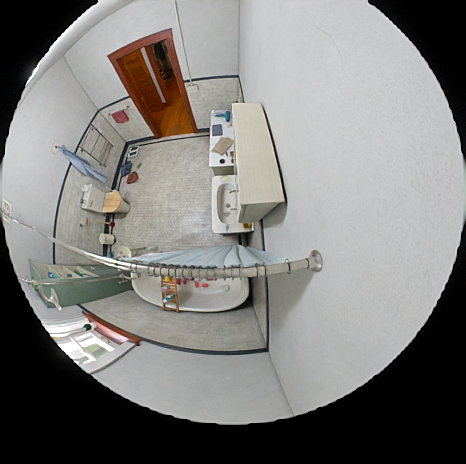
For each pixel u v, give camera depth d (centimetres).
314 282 29.2
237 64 158.2
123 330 62.3
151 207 235.4
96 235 181.8
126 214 230.1
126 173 252.7
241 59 129.1
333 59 15.0
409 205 8.0
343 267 19.7
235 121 63.4
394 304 6.1
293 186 44.6
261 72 62.9
